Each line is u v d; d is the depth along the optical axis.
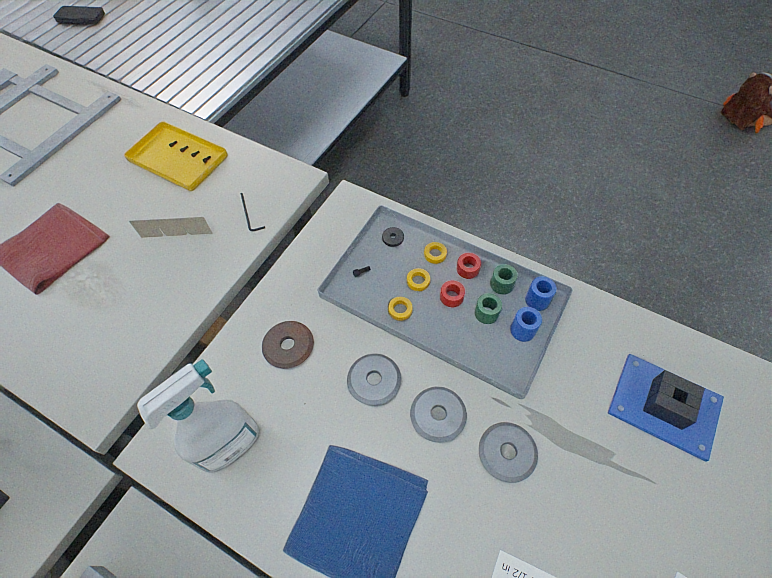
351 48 2.425
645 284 1.989
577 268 2.033
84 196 1.091
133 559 0.819
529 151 2.373
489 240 2.112
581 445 0.802
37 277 0.962
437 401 0.830
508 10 2.966
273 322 0.925
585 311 0.925
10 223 1.056
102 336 0.916
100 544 0.831
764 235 2.101
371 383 0.861
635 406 0.823
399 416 0.831
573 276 2.014
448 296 0.913
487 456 0.784
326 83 2.295
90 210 1.070
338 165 2.348
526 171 2.308
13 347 0.908
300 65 2.365
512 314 0.922
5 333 0.923
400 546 0.726
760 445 0.797
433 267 0.977
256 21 1.649
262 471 0.790
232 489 0.777
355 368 0.862
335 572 0.711
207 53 1.570
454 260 0.985
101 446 0.823
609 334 0.901
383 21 2.930
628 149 2.369
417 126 2.473
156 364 0.886
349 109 2.202
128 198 1.085
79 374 0.879
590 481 0.774
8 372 0.883
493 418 0.827
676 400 0.781
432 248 0.994
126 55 1.567
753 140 2.385
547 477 0.778
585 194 2.232
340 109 2.203
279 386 0.861
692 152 2.352
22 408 0.952
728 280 1.992
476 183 2.276
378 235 1.019
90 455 0.908
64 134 1.174
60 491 0.874
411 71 2.692
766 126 2.432
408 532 0.735
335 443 0.810
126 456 0.806
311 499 0.763
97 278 0.980
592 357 0.879
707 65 2.675
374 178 2.302
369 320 0.908
